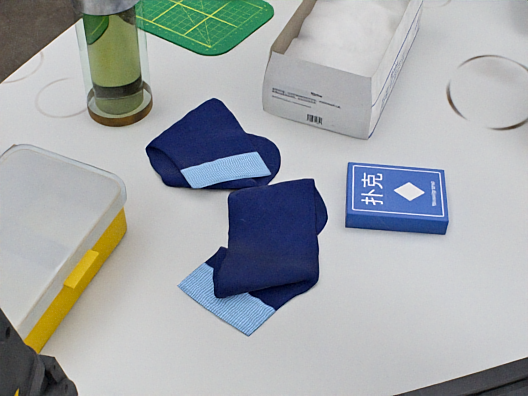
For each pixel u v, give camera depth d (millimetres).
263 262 671
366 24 876
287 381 609
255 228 710
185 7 953
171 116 819
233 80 859
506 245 702
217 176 741
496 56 899
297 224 713
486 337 634
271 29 926
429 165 772
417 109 829
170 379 610
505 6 976
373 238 708
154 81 858
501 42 919
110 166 769
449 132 805
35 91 849
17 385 354
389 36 859
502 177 761
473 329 640
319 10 896
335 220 723
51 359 396
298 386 606
